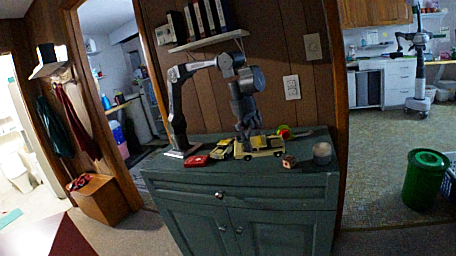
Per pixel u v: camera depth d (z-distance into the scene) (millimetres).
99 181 1657
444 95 2331
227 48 904
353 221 1171
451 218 826
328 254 669
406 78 2409
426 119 2090
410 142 1770
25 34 1508
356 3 2528
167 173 787
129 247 1364
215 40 799
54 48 1294
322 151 576
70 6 1191
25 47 1527
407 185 1079
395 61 2377
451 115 1947
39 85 1712
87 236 1510
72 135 1776
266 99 935
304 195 603
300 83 851
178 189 807
